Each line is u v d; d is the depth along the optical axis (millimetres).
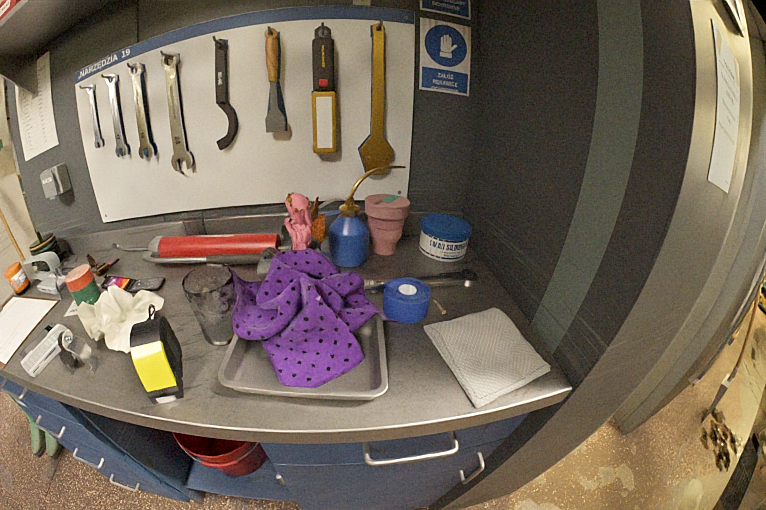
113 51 384
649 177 162
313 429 278
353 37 435
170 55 407
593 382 285
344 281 435
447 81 492
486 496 689
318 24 416
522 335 381
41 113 410
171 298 471
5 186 736
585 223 279
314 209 502
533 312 406
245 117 519
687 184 117
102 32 344
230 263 529
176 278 528
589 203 267
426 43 445
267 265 466
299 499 560
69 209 591
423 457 322
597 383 291
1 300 755
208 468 784
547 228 363
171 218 645
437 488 575
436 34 432
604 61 169
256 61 453
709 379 755
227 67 453
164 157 546
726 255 332
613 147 206
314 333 356
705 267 181
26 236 947
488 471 483
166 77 433
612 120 195
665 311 220
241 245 543
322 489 498
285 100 505
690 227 144
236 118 518
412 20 410
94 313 398
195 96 480
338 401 309
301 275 409
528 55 308
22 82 302
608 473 691
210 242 546
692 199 125
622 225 215
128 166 545
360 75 482
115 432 475
